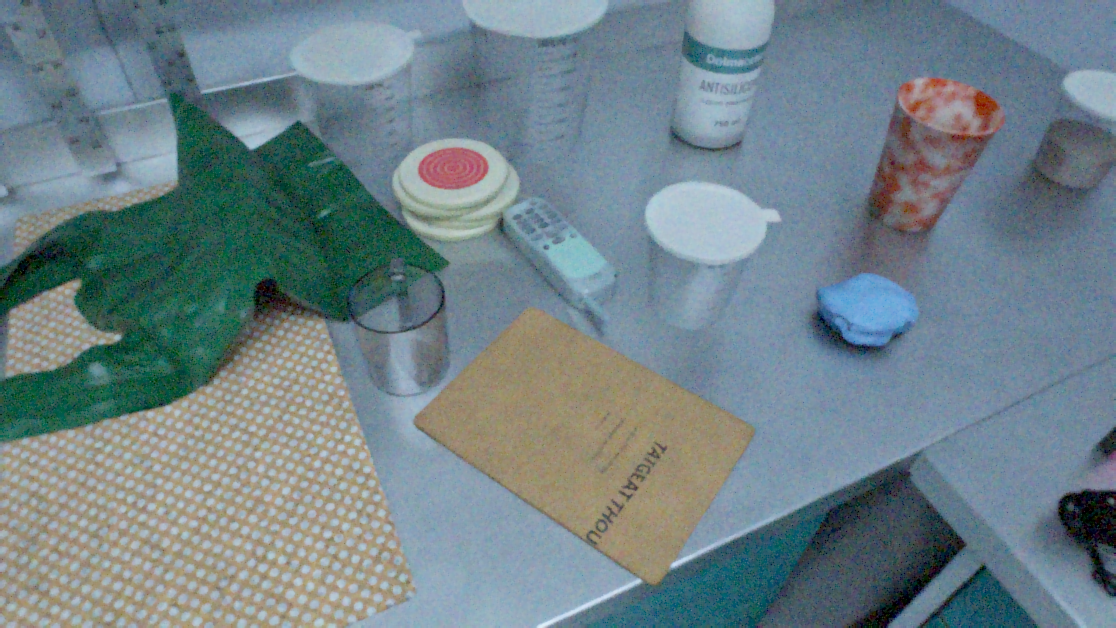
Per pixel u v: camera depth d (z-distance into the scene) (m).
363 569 0.463
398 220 0.702
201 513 0.486
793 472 0.522
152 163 0.757
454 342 0.598
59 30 0.670
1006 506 0.506
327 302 0.583
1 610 0.438
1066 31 0.931
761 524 0.494
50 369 0.565
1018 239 0.703
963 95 0.671
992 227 0.714
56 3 0.655
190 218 0.573
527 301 0.632
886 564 1.288
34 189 0.724
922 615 0.653
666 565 0.468
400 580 0.458
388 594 0.452
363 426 0.541
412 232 0.686
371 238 0.660
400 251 0.652
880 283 0.604
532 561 0.473
